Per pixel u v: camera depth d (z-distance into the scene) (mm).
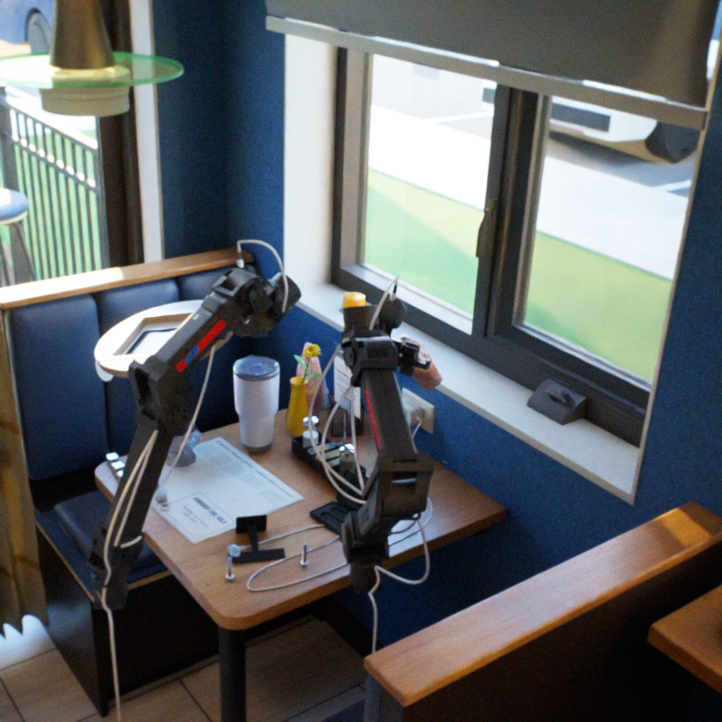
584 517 1905
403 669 1279
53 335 2427
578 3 1564
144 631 2476
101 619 2379
